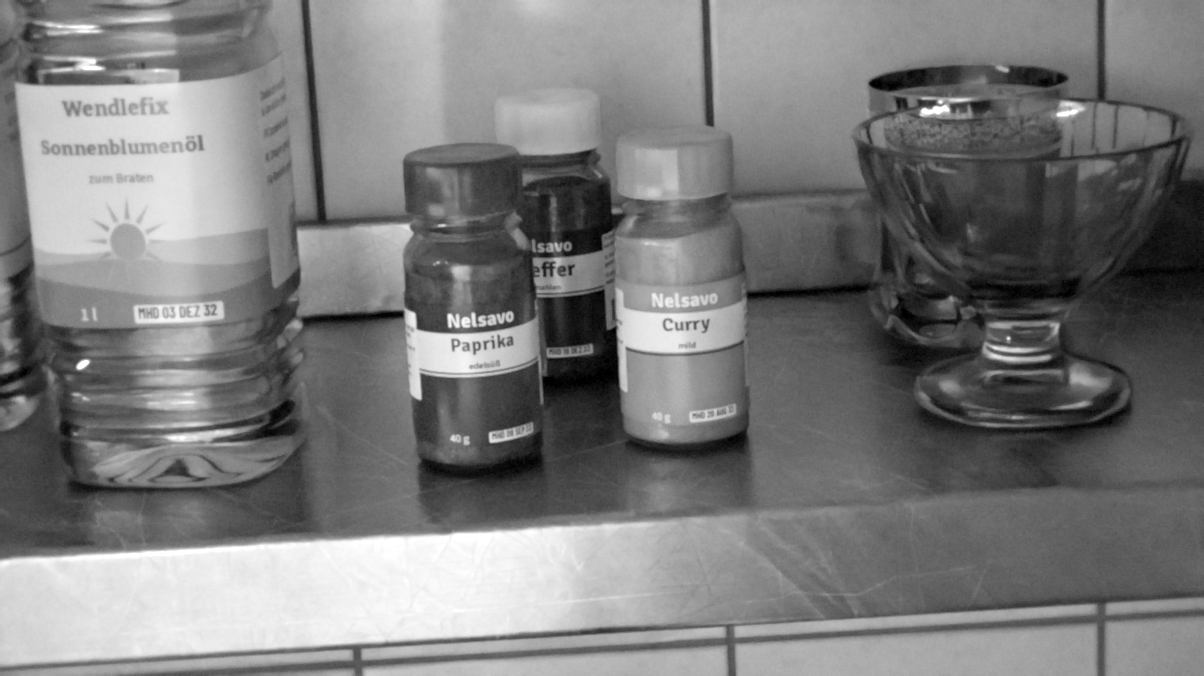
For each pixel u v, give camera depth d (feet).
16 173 2.963
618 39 3.382
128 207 2.648
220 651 2.603
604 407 2.956
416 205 2.685
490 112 3.400
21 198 2.982
